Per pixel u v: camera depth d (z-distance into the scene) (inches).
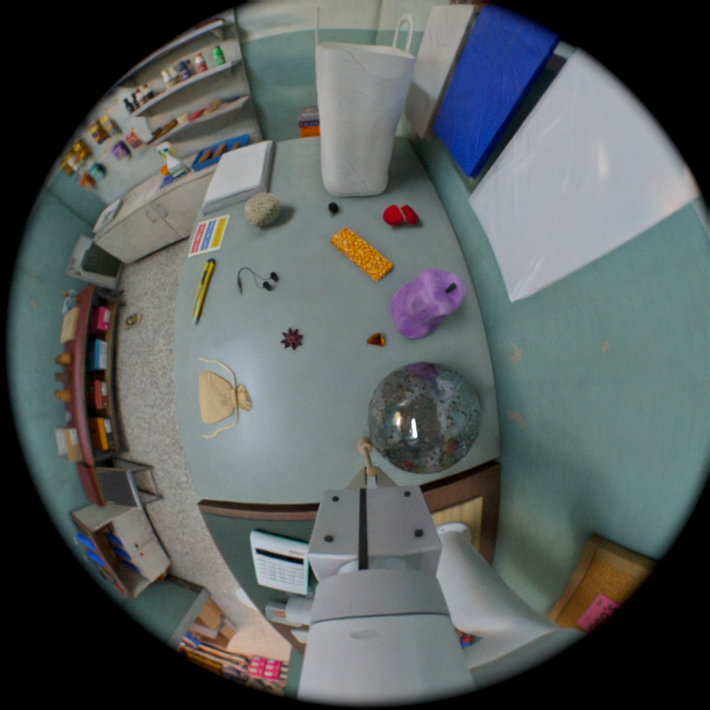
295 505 11.35
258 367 11.88
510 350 11.71
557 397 8.01
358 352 12.71
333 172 11.95
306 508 11.01
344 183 13.04
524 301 9.93
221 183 12.84
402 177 15.91
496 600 3.60
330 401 12.04
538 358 9.36
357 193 14.30
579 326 6.49
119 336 35.85
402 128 18.16
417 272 14.09
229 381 11.49
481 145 7.03
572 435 6.76
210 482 9.99
